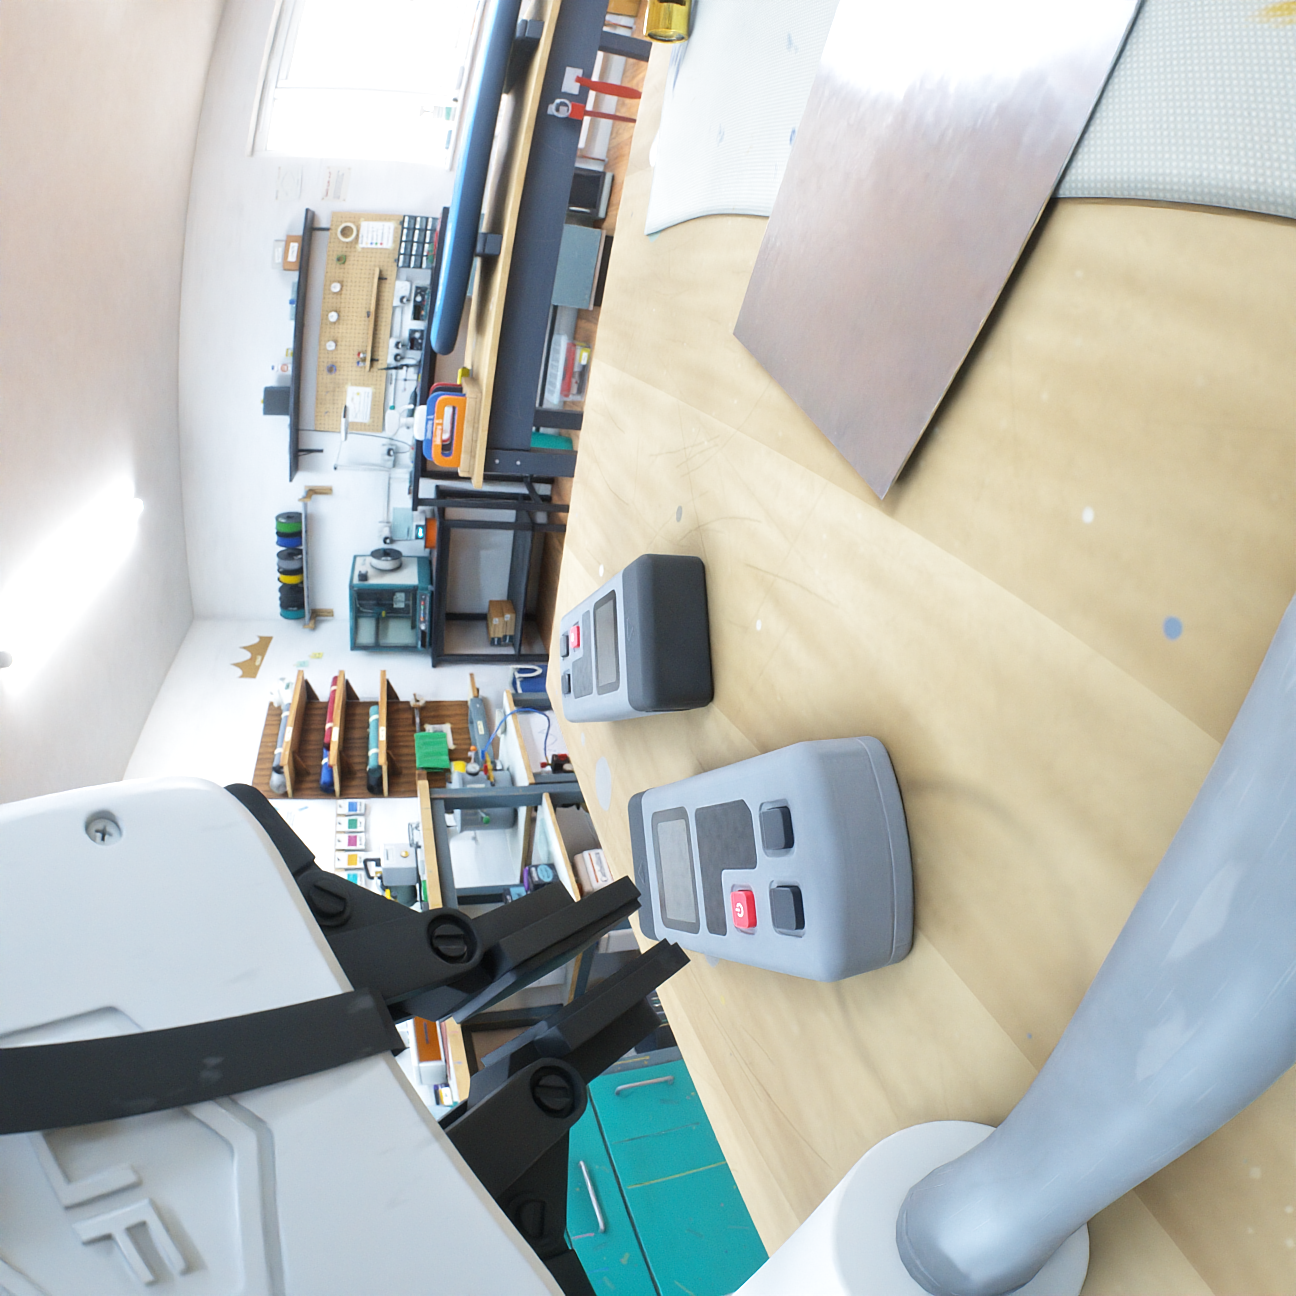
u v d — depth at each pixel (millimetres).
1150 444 88
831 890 133
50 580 1968
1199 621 82
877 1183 91
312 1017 67
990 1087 111
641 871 232
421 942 100
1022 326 111
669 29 236
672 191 268
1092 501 100
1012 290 112
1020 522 116
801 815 142
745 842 164
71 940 54
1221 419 75
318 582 4199
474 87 1294
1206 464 79
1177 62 63
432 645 3979
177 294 2980
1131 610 94
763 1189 190
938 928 133
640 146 313
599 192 3258
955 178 116
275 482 3792
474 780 2663
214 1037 56
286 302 3297
